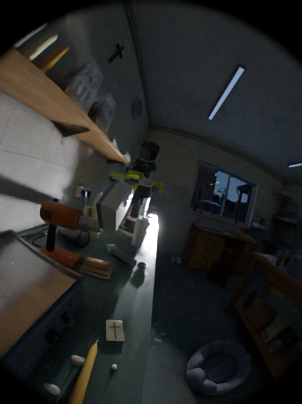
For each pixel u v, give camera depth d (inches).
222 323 33.76
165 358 19.37
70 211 12.33
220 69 21.78
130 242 26.88
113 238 26.49
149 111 73.56
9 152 8.87
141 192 13.96
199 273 79.38
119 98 32.58
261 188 90.84
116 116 37.01
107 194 9.96
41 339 2.44
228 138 75.57
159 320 36.44
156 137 95.61
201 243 79.21
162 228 103.83
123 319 8.27
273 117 29.97
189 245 92.52
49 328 3.45
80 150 26.73
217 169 97.16
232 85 26.86
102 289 11.39
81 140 25.24
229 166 92.38
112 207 9.44
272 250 91.41
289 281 16.37
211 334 28.58
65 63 7.46
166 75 36.05
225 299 50.98
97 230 12.90
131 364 3.94
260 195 91.80
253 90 23.25
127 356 4.60
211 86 34.69
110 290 11.64
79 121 15.47
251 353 12.59
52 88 6.31
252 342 17.91
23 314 2.67
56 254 13.27
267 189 89.96
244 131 57.51
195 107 56.35
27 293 4.13
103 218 10.56
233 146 83.28
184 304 47.30
